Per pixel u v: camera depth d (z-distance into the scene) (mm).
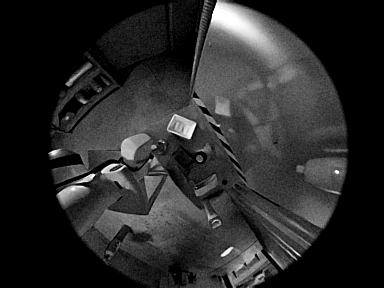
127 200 306
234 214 1493
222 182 389
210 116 295
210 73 153
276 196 170
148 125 1115
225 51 86
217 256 1392
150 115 1122
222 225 1413
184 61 1266
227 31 54
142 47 778
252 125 152
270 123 111
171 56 1191
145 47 811
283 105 75
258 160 190
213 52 102
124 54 690
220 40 73
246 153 227
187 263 1139
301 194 88
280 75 54
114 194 90
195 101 321
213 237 1354
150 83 1106
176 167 336
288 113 74
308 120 51
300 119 61
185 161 293
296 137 77
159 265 925
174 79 1217
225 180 393
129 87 1001
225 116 219
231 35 56
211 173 381
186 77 1275
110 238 706
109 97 894
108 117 911
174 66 1213
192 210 1253
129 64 943
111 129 936
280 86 63
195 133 365
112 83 775
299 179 89
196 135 366
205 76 173
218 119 261
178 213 1188
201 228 1285
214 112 255
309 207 68
